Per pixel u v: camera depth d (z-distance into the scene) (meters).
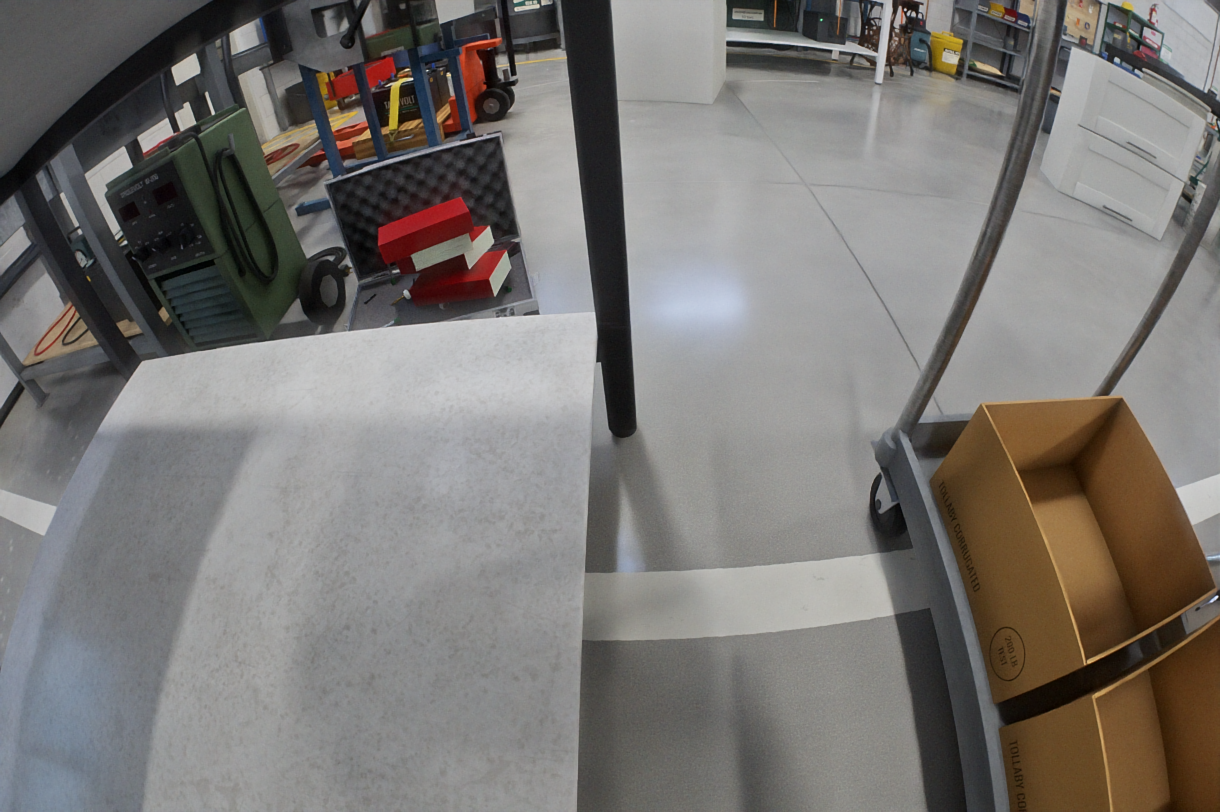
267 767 0.305
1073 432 0.513
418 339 0.698
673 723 0.544
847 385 0.909
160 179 0.605
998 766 0.299
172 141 0.596
